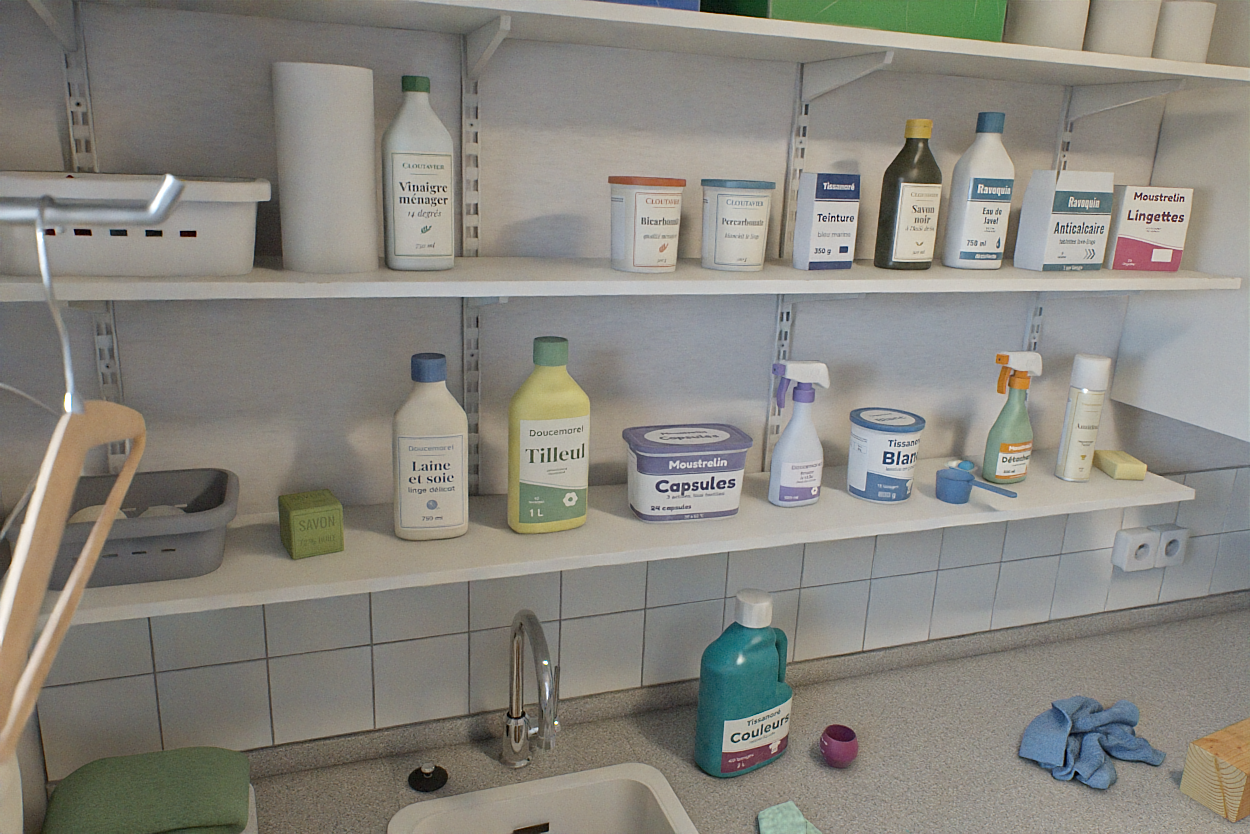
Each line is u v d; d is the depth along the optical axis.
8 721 0.377
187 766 1.189
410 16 1.079
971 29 1.214
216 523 1.084
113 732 1.323
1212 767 1.425
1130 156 1.668
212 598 1.064
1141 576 1.972
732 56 1.347
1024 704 1.696
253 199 1.001
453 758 1.476
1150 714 1.682
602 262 1.307
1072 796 1.450
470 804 1.367
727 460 1.325
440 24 1.137
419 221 1.111
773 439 1.561
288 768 1.422
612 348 1.431
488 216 1.313
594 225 1.368
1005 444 1.536
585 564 1.216
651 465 1.297
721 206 1.246
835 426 1.611
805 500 1.417
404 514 1.222
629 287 1.132
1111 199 1.462
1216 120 1.570
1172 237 1.504
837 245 1.323
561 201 1.342
